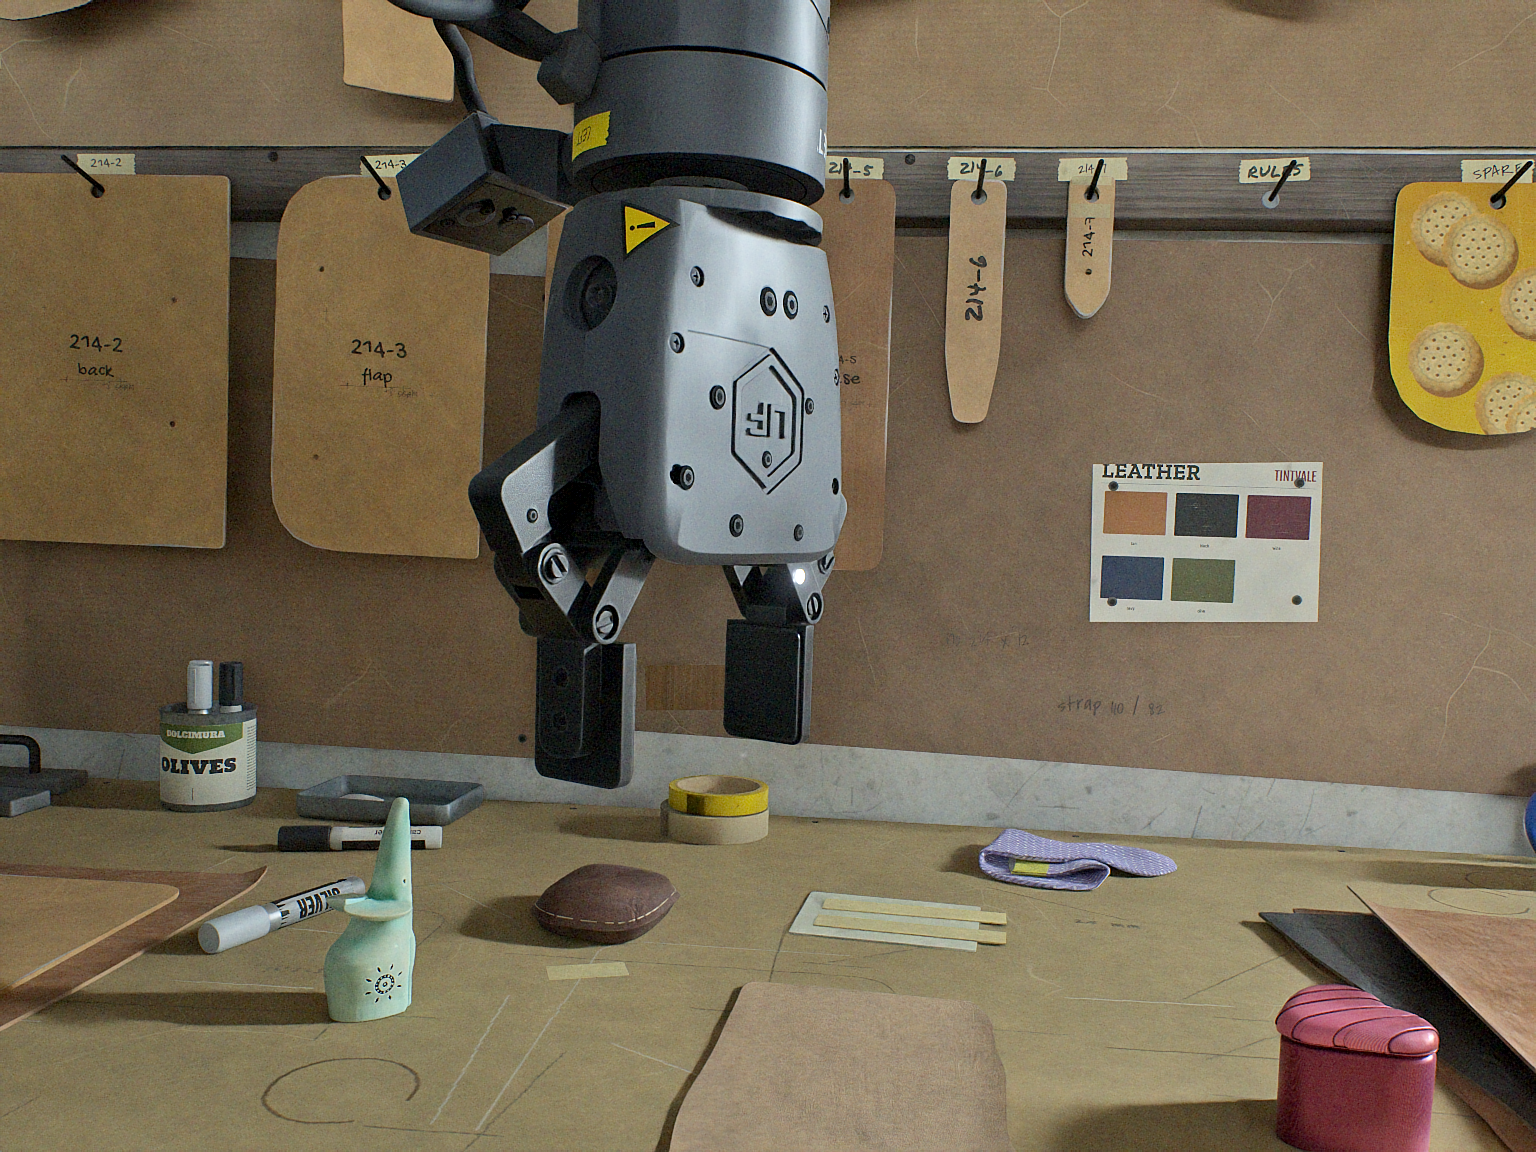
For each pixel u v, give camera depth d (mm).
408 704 1283
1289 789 1208
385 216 1203
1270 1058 700
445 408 1207
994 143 1194
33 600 1317
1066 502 1207
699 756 1263
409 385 1209
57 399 1246
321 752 1302
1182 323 1187
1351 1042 586
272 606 1292
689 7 340
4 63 1287
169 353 1232
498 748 1277
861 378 1167
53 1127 581
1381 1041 583
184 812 1171
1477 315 1111
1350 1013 601
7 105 1289
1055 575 1212
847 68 1204
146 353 1234
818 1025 719
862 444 1170
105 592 1309
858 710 1238
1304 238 1177
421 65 1191
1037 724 1222
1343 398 1177
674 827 1127
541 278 1245
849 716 1240
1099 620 1207
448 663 1276
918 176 1162
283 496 1228
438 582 1272
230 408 1284
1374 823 1202
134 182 1225
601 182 376
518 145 403
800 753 1253
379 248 1205
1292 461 1184
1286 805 1209
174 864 1004
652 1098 629
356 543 1223
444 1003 740
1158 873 1059
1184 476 1191
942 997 775
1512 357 1109
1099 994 788
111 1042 673
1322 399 1178
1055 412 1203
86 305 1237
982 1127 604
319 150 1217
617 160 352
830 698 1240
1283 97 1166
